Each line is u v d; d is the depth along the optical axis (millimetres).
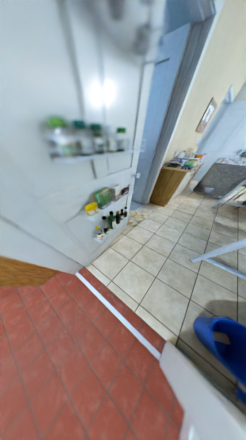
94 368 608
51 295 894
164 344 681
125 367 611
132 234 1477
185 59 811
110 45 285
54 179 347
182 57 805
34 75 209
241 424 278
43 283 964
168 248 1286
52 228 441
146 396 542
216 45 840
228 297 885
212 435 299
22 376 587
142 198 2114
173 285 957
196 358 637
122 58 327
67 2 194
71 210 477
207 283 971
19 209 304
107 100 357
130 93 419
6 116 207
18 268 642
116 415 504
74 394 545
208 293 908
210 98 1349
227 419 297
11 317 782
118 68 332
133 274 1035
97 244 995
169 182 1661
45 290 923
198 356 642
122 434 471
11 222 305
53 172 333
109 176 582
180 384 452
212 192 2381
